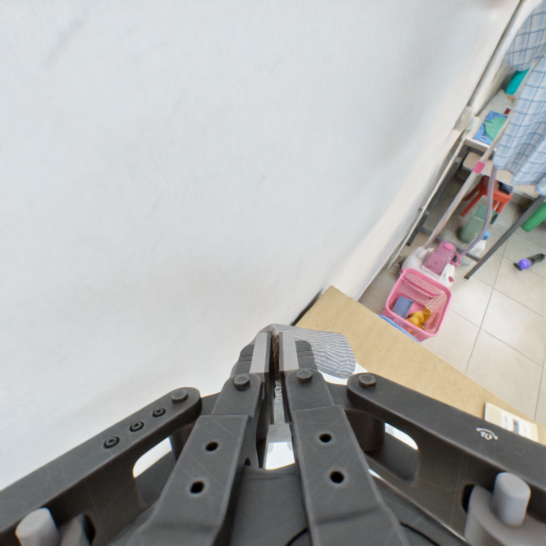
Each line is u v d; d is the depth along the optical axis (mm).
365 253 866
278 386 124
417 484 60
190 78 122
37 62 78
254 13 127
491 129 1373
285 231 303
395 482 66
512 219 2235
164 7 97
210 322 279
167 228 165
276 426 169
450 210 1337
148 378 240
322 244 440
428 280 1471
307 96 199
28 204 98
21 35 72
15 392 136
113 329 173
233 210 208
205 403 81
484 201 2372
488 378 1350
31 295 117
